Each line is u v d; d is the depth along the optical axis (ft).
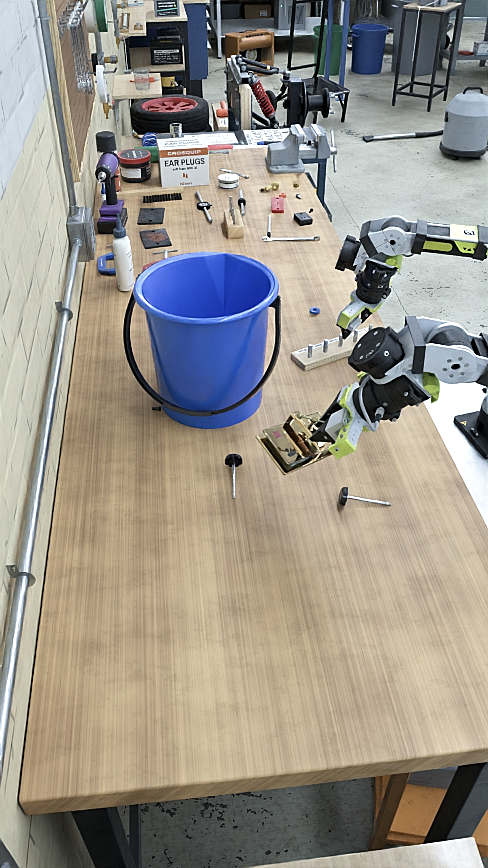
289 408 4.738
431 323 3.075
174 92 18.679
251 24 27.329
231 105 11.088
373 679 3.186
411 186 15.745
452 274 12.457
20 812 2.838
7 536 3.025
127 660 3.276
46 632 3.398
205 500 4.080
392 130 18.957
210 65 25.126
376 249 4.423
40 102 4.664
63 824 3.622
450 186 15.738
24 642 3.162
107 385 4.965
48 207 4.704
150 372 5.081
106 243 6.765
